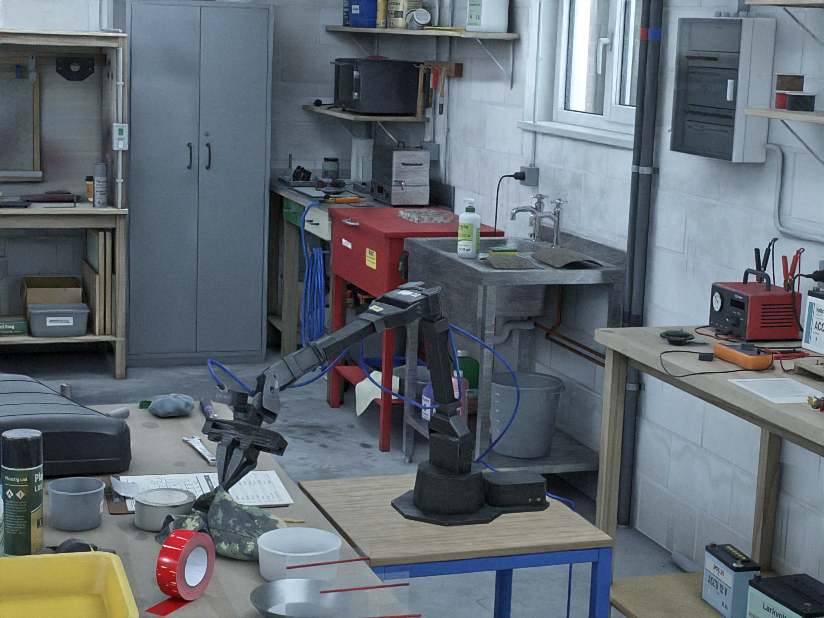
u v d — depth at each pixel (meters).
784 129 4.458
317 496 2.981
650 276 5.257
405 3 7.148
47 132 7.527
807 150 4.352
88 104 7.567
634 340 4.117
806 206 4.359
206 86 7.479
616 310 5.407
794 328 4.174
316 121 8.127
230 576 2.415
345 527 2.802
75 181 7.612
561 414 5.974
